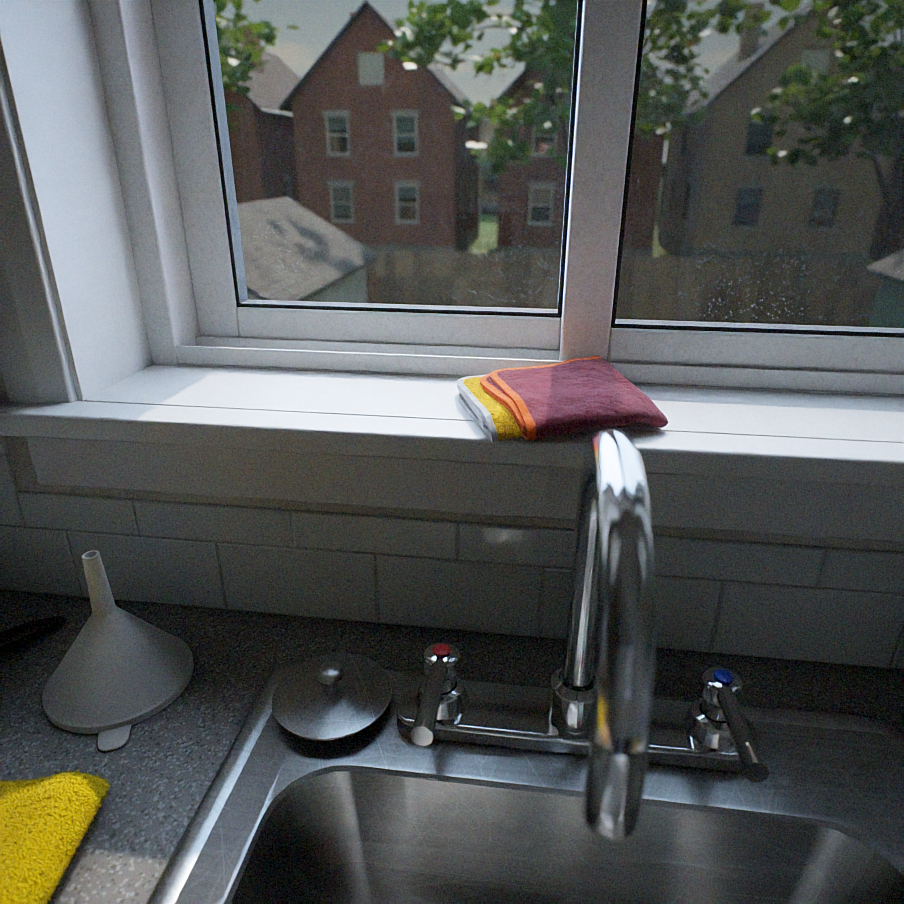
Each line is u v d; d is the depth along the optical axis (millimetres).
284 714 517
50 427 563
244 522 617
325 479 580
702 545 565
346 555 616
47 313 557
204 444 550
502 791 478
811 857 461
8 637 623
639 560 271
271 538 620
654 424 526
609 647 262
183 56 622
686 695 559
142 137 613
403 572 615
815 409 580
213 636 625
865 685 570
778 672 584
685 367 628
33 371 576
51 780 449
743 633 593
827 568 557
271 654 603
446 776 483
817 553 553
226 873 416
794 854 463
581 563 451
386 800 495
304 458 575
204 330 727
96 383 612
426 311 691
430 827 498
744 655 604
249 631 632
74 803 431
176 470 597
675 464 503
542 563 592
